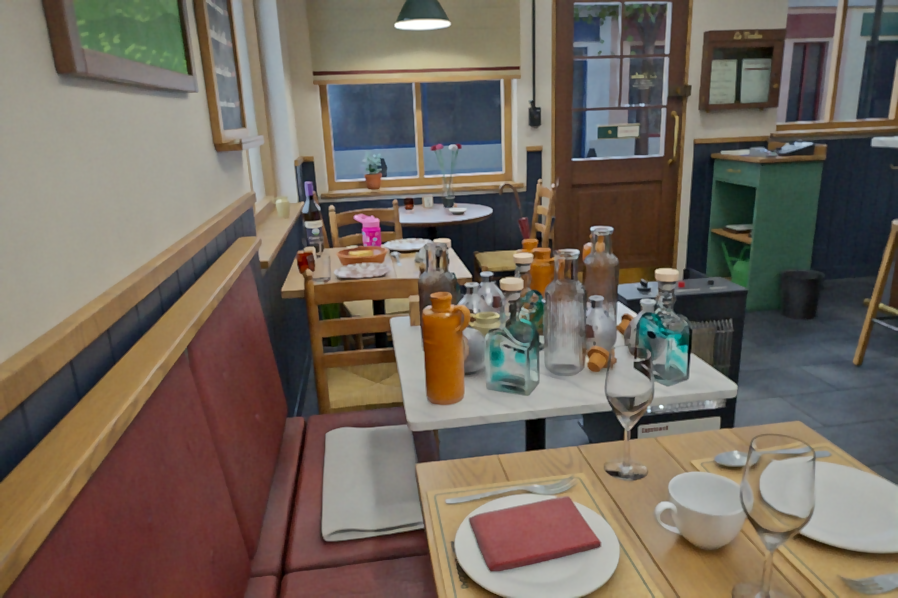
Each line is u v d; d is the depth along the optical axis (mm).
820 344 3533
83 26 853
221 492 1106
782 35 4159
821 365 3252
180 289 1206
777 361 3323
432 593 1155
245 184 2038
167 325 984
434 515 907
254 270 2010
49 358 671
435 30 3865
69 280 785
